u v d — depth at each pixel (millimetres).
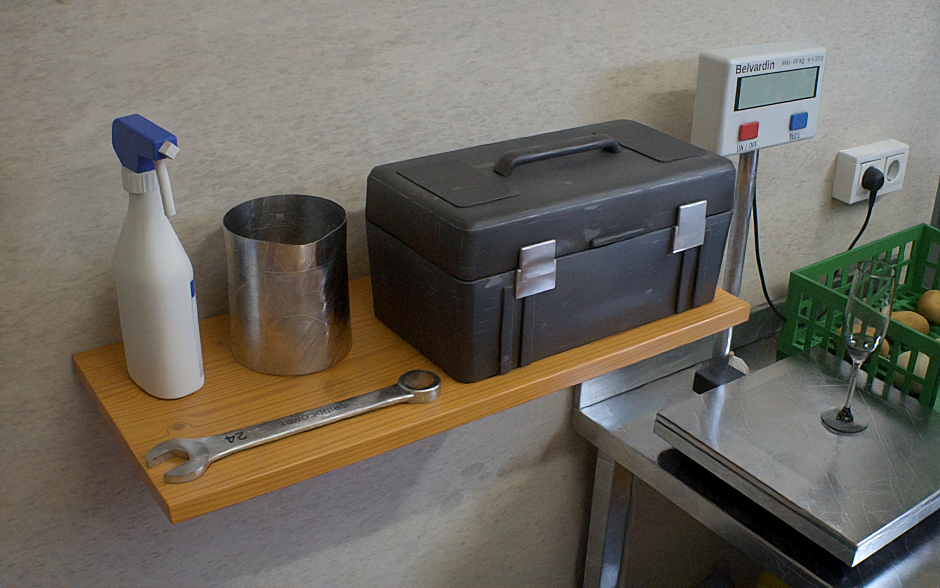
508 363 1018
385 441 937
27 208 947
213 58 1002
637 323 1120
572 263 1019
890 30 1639
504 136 1257
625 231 1040
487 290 968
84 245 998
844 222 1767
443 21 1142
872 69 1649
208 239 1079
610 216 1025
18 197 937
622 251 1054
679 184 1068
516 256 972
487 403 995
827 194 1704
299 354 1004
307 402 973
